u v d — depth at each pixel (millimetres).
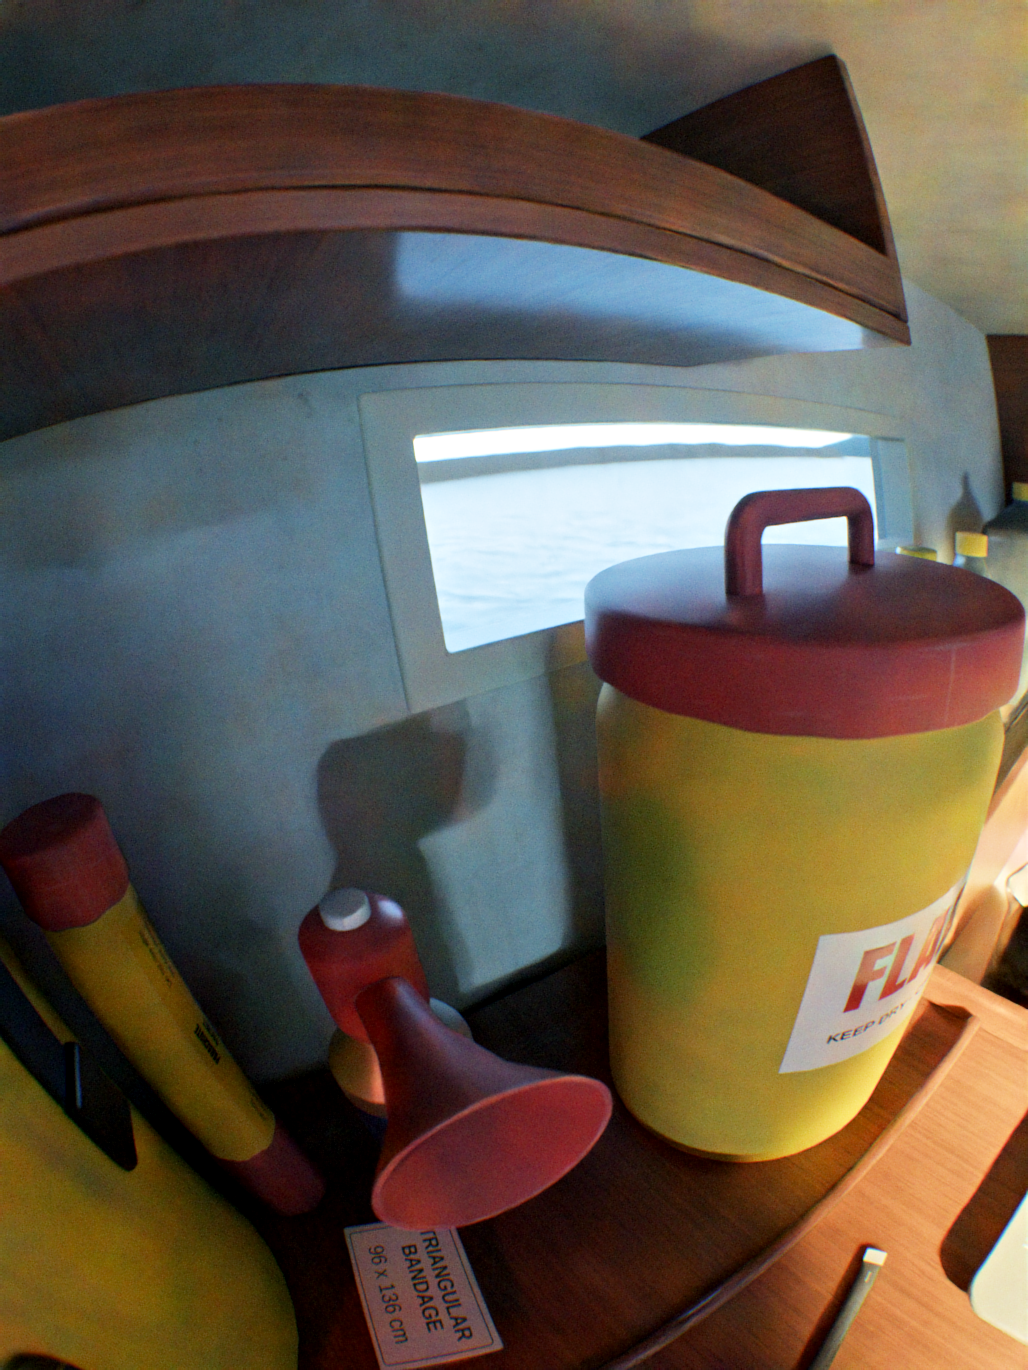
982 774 172
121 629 260
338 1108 318
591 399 370
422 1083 140
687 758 196
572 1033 377
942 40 135
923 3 112
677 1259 204
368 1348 157
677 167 153
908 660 147
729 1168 255
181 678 282
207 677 290
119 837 272
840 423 516
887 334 240
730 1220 222
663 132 307
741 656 166
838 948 186
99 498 241
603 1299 187
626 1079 293
